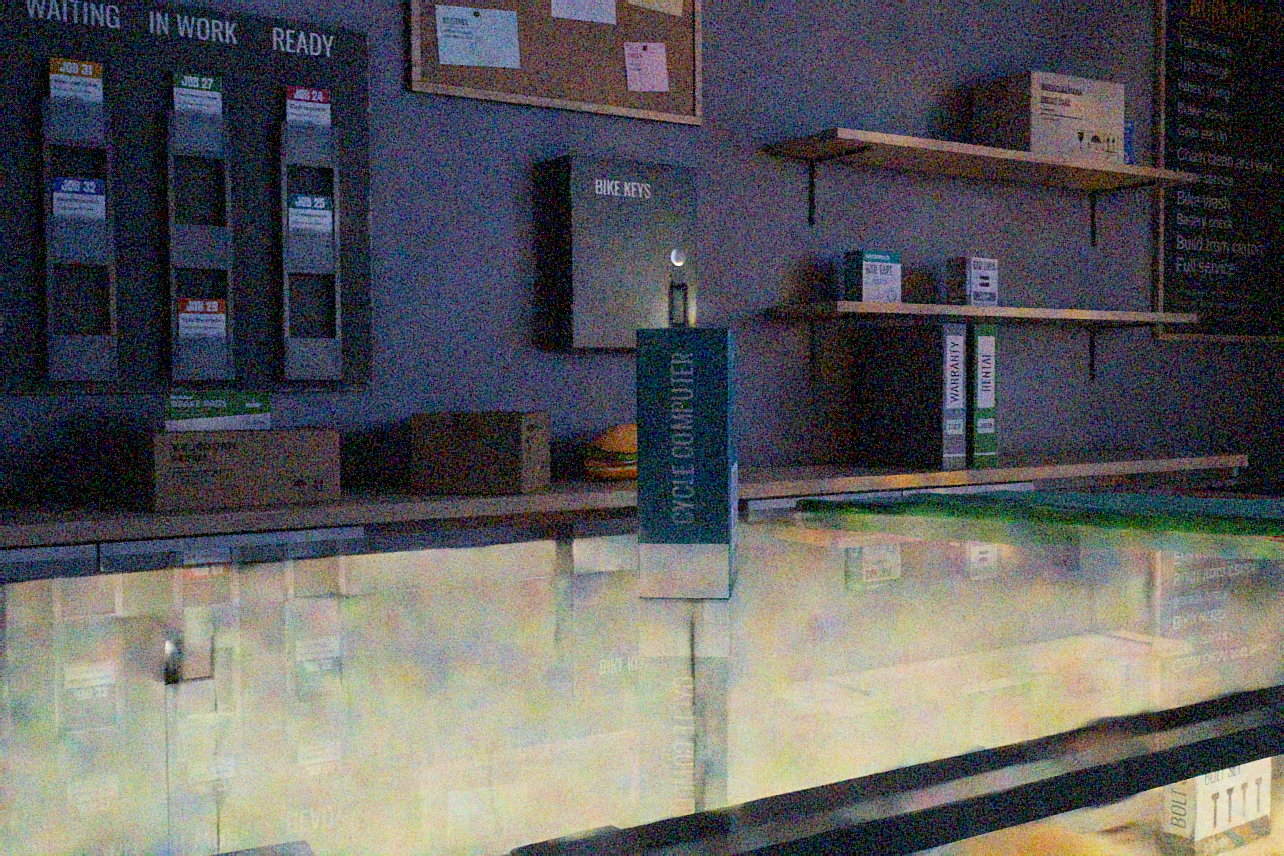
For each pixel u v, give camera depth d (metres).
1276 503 0.882
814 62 2.929
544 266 2.582
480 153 2.501
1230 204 3.733
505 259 2.536
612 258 2.565
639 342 0.541
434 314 2.461
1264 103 3.804
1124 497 0.932
